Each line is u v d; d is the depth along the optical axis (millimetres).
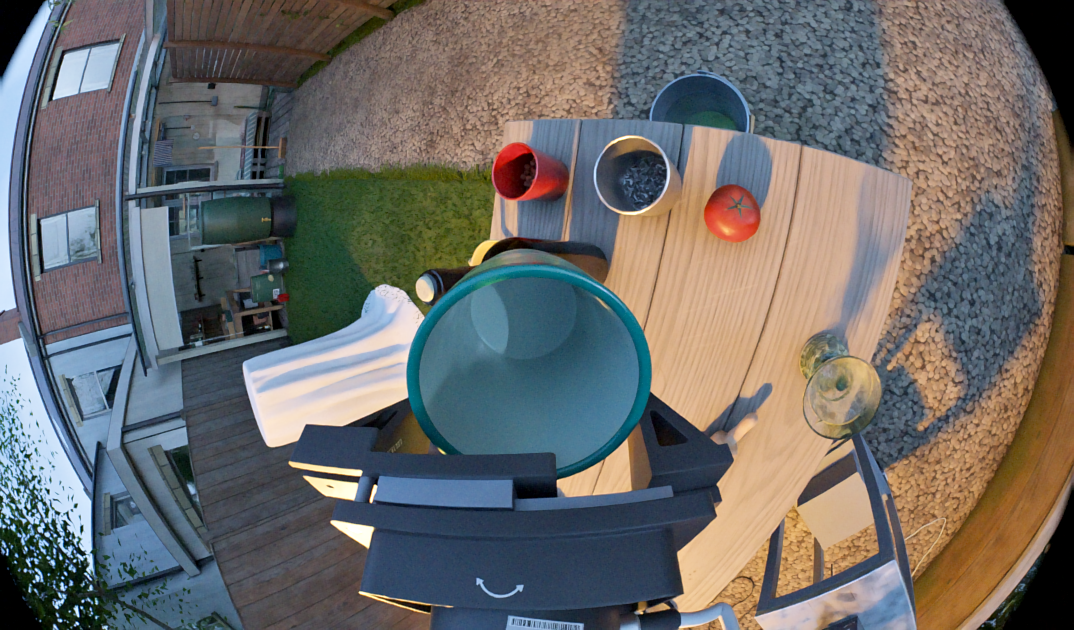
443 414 136
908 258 605
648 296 437
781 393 343
